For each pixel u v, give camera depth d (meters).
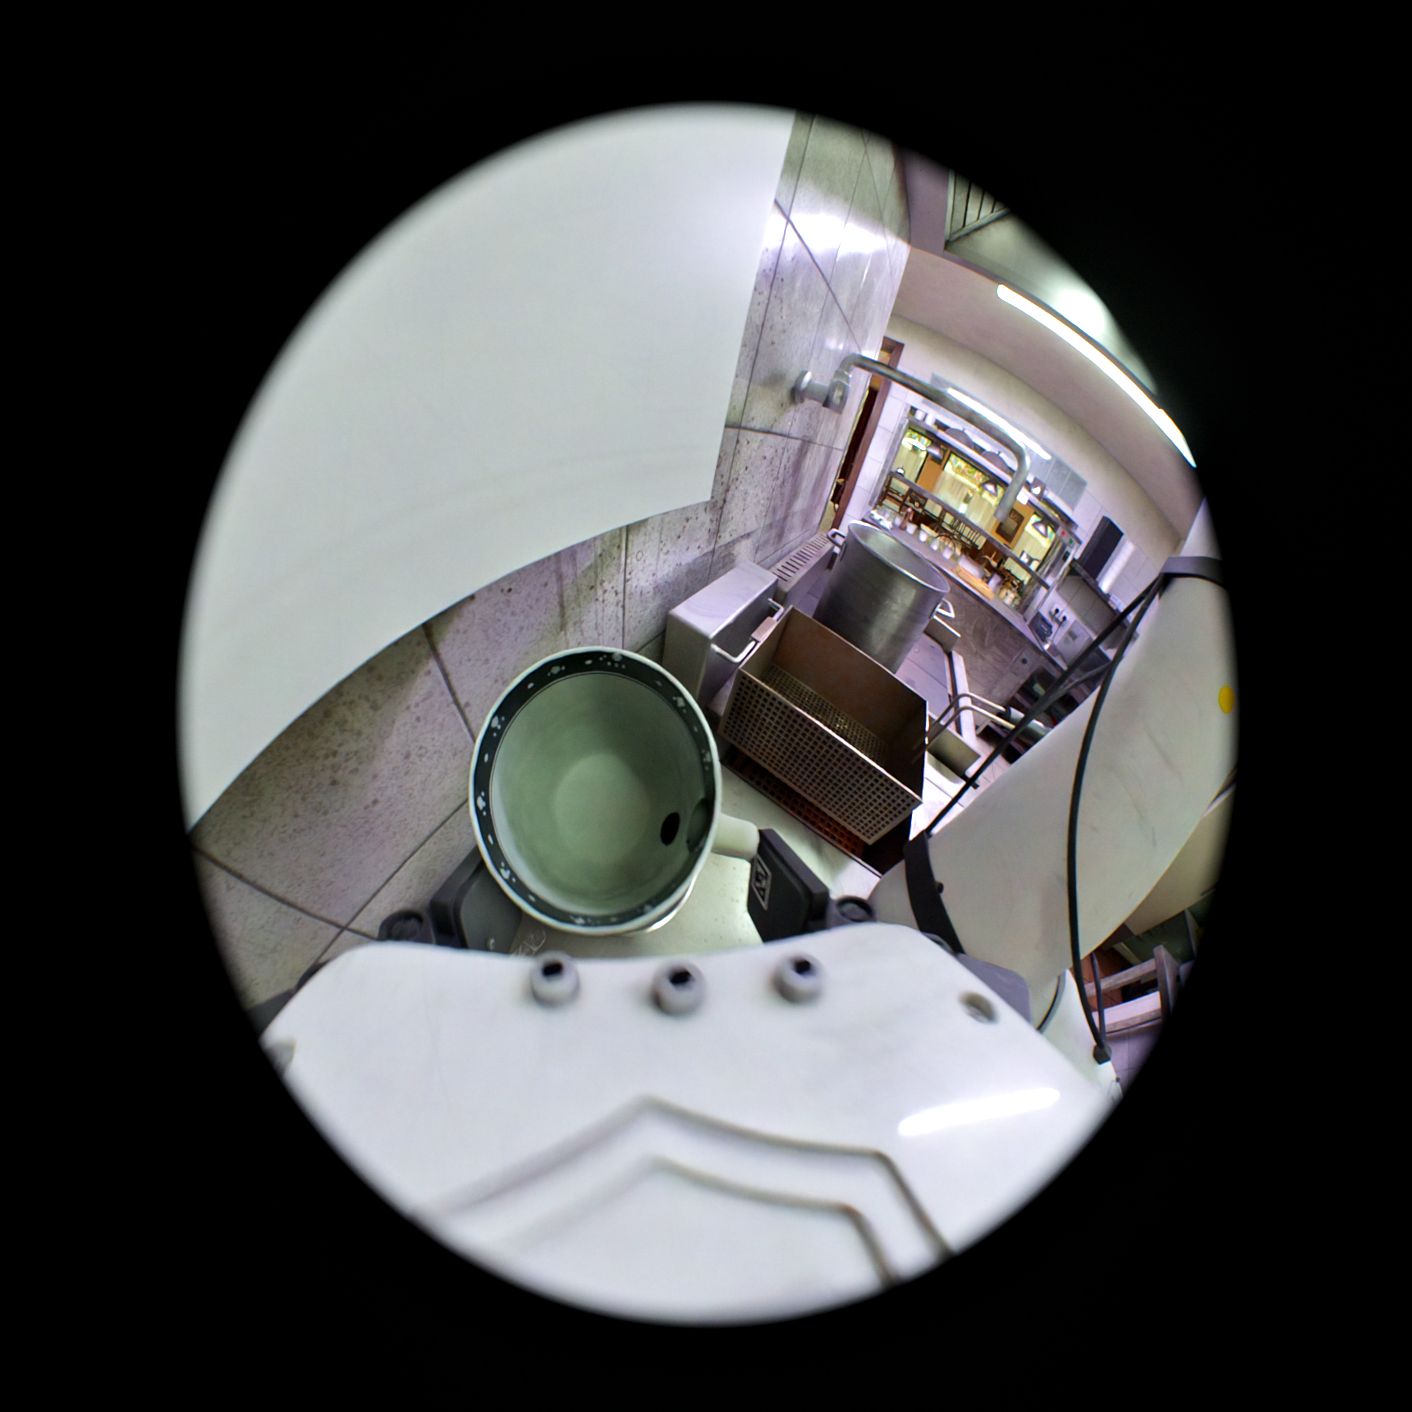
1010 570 4.790
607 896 0.101
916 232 0.319
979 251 0.286
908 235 0.338
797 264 0.219
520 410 0.064
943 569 1.723
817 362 0.402
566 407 0.075
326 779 0.118
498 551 0.083
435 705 0.186
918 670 0.804
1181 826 0.051
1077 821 0.092
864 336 0.497
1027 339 0.709
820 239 0.208
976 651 1.840
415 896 0.221
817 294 0.283
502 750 0.086
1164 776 0.060
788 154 0.095
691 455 0.139
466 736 0.225
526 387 0.061
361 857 0.155
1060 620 1.711
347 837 0.141
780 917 0.083
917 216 0.265
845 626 0.639
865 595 0.579
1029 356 0.819
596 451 0.095
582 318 0.059
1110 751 0.088
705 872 0.379
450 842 0.248
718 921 0.346
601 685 0.107
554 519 0.096
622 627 0.362
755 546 0.610
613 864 0.128
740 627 0.466
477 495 0.068
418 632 0.153
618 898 0.097
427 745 0.191
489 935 0.065
